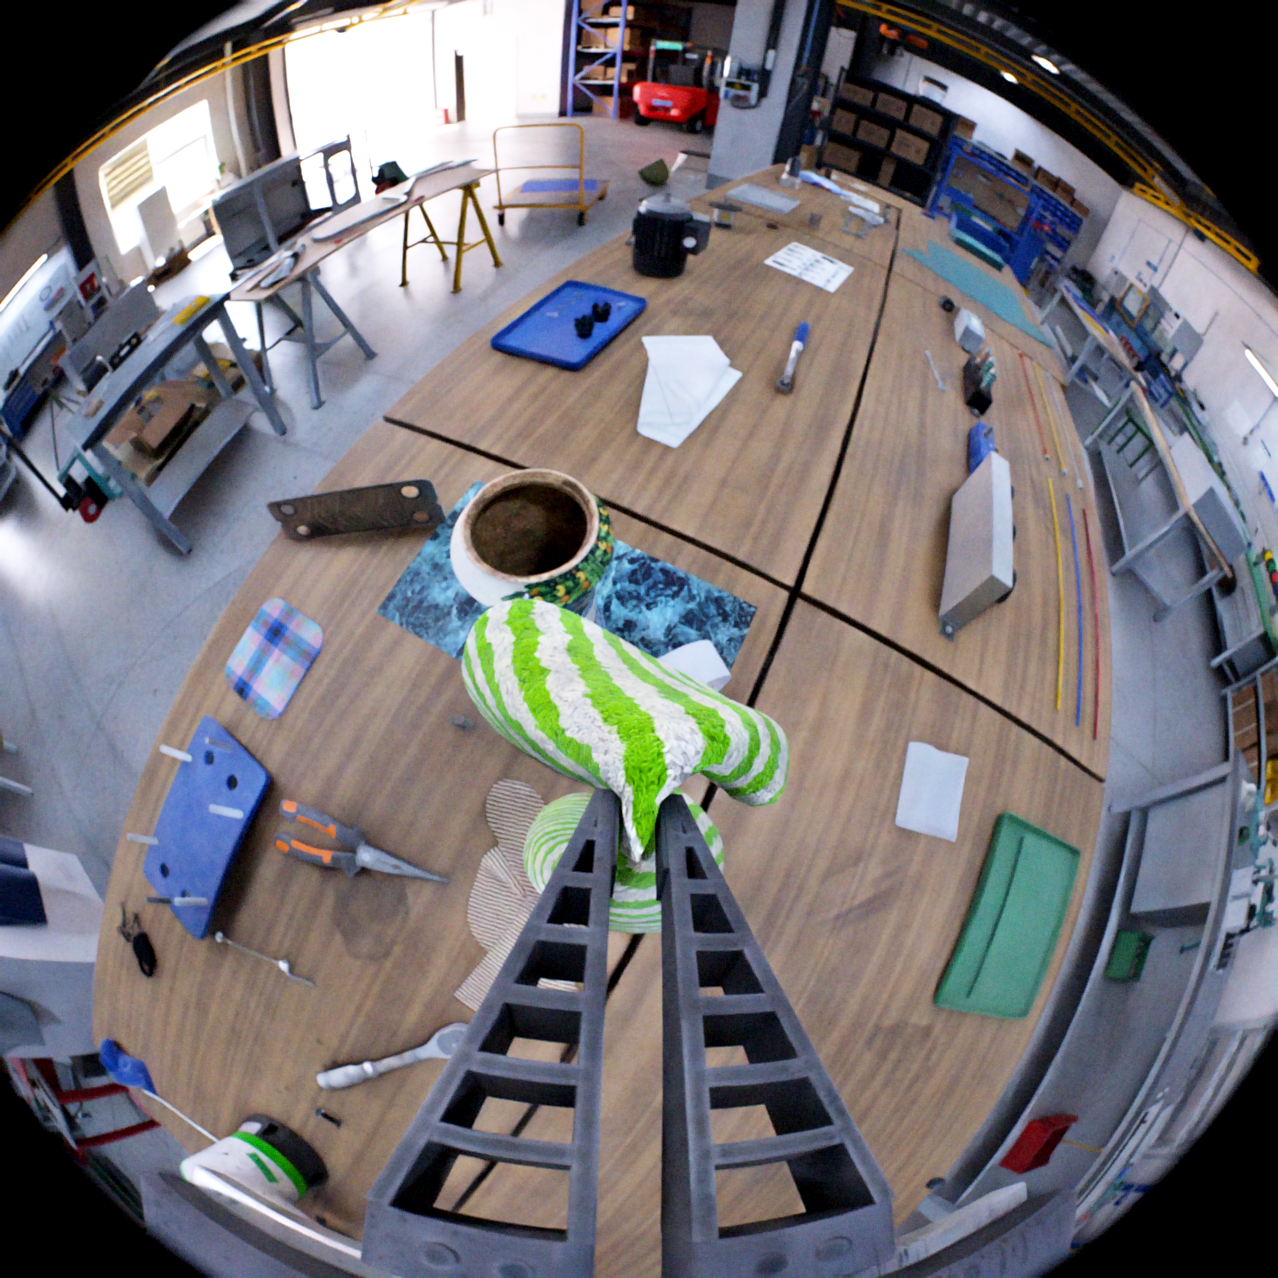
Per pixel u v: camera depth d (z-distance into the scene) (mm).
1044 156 2810
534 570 563
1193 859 755
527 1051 451
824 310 1003
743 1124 416
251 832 512
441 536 683
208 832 467
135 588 1511
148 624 1457
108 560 1553
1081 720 645
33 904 422
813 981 498
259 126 2520
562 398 797
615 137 4434
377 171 2926
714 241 1119
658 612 660
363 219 1444
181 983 398
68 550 1560
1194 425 1990
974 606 625
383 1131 371
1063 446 949
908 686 646
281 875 497
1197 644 1871
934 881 546
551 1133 403
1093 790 597
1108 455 2138
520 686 141
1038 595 732
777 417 817
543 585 388
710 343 883
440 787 562
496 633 165
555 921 78
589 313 902
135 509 1669
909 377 929
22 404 1797
